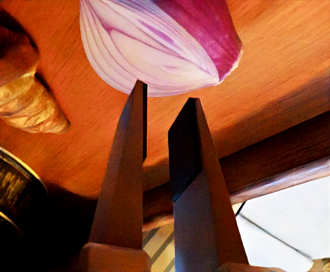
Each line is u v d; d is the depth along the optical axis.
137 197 0.091
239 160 0.277
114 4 0.160
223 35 0.156
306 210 0.846
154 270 0.424
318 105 0.229
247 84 0.232
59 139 0.350
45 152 0.379
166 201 0.333
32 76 0.260
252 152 0.270
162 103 0.268
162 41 0.170
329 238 0.918
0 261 0.802
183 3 0.138
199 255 0.098
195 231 0.104
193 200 0.110
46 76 0.281
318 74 0.211
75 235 0.485
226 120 0.263
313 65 0.207
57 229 0.568
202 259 0.096
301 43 0.198
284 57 0.208
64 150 0.364
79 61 0.258
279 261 1.012
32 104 0.267
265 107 0.243
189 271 0.101
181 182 0.117
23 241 0.439
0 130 0.370
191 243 0.104
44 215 0.534
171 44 0.165
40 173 0.423
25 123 0.274
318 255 1.024
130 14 0.162
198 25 0.144
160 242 0.442
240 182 0.260
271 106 0.241
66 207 0.483
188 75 0.176
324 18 0.183
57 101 0.303
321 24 0.186
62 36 0.244
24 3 0.230
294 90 0.225
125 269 0.073
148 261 0.077
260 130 0.262
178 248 0.112
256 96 0.237
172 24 0.145
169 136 0.139
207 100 0.253
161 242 0.443
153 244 0.435
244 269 0.085
